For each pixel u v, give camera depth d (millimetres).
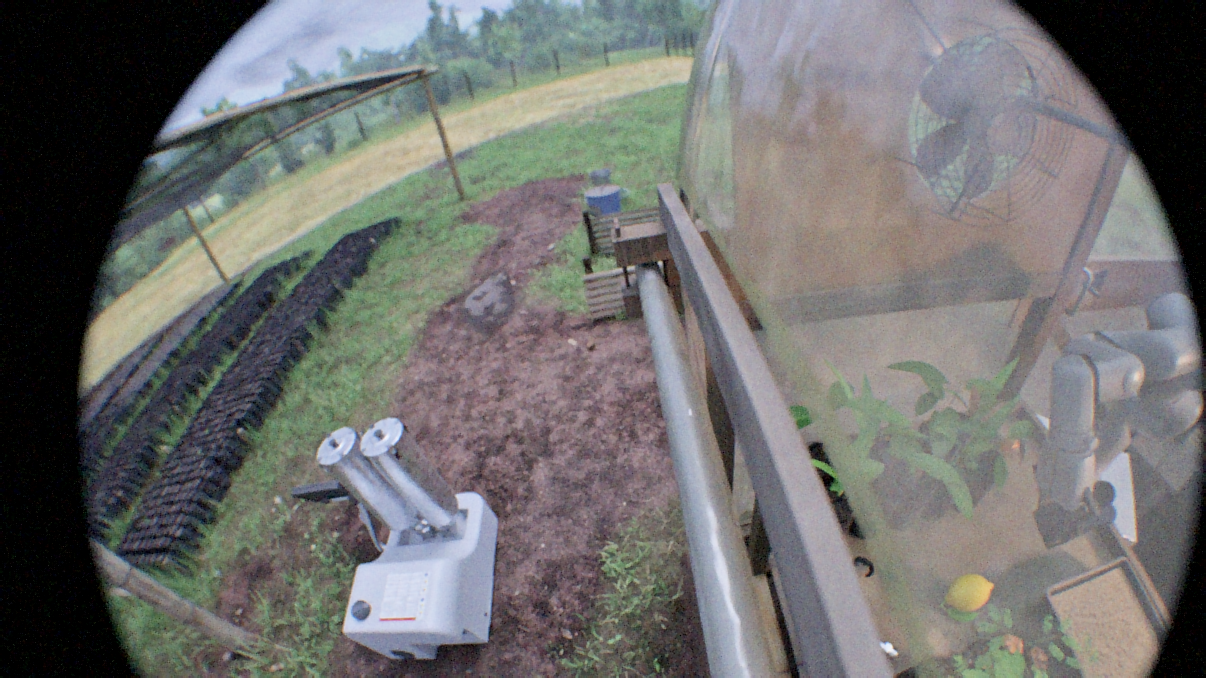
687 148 587
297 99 2096
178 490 2059
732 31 463
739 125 565
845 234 712
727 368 372
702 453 419
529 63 30864
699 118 551
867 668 179
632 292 721
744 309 805
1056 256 749
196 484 2069
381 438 1247
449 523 1603
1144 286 854
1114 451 782
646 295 632
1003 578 654
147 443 2526
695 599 1474
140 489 2402
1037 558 659
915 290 797
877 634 190
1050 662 532
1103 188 598
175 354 3913
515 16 48011
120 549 1766
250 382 2762
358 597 1272
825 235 712
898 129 567
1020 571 654
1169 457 1068
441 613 1240
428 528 1651
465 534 1605
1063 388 479
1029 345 944
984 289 801
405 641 1261
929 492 660
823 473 719
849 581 210
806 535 232
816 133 576
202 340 3771
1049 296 821
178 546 1758
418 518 1729
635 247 654
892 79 507
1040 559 656
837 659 189
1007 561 673
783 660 1068
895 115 550
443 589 1294
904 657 611
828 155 603
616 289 2624
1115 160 548
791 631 1119
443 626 1220
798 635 260
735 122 562
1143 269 808
